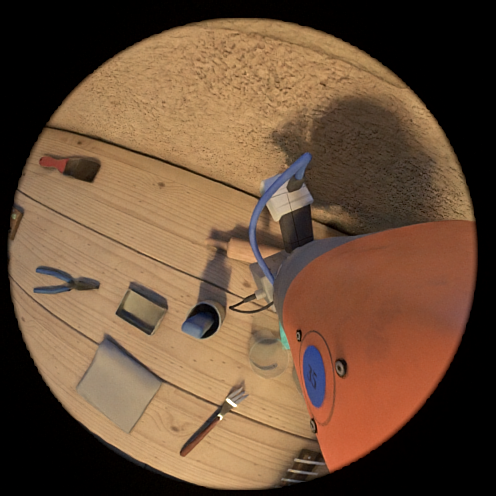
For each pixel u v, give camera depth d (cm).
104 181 45.6
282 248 42.8
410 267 5.4
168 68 23.4
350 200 34.8
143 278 41.7
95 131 45.5
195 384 38.1
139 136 41.3
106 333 39.7
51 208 44.8
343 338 6.3
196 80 24.3
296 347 10.1
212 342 39.6
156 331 39.9
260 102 24.3
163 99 29.3
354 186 31.0
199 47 19.3
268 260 27.1
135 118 36.4
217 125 31.1
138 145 44.9
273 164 35.8
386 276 5.8
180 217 44.0
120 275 41.8
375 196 30.5
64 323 40.0
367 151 24.6
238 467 35.1
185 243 43.0
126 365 37.2
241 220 43.9
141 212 44.2
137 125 38.2
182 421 36.8
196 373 38.5
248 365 38.8
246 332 39.9
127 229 43.5
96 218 44.0
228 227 43.6
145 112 33.5
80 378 37.9
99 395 36.7
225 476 34.6
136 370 37.3
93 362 37.9
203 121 31.2
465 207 22.3
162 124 35.2
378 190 29.1
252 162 37.4
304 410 37.2
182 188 45.2
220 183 45.6
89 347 39.2
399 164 23.9
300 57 16.9
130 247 43.1
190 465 35.0
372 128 21.2
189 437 36.3
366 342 5.3
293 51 16.5
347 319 6.4
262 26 13.9
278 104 23.6
